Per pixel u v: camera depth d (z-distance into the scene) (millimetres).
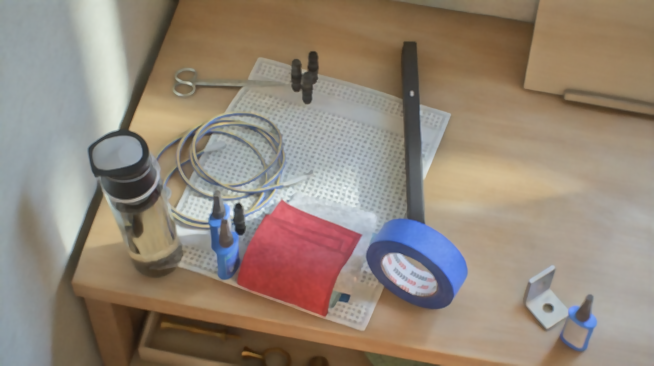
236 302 1557
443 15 1860
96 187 1683
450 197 1658
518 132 1727
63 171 1528
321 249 1552
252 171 1676
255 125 1710
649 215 1645
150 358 1784
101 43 1590
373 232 1610
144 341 1777
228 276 1569
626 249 1612
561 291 1572
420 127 1681
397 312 1551
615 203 1656
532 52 1740
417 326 1540
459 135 1722
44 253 1508
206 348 1803
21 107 1342
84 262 1589
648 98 1740
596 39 1712
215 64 1794
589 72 1738
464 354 1517
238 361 1791
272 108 1742
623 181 1678
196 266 1584
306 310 1548
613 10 1687
